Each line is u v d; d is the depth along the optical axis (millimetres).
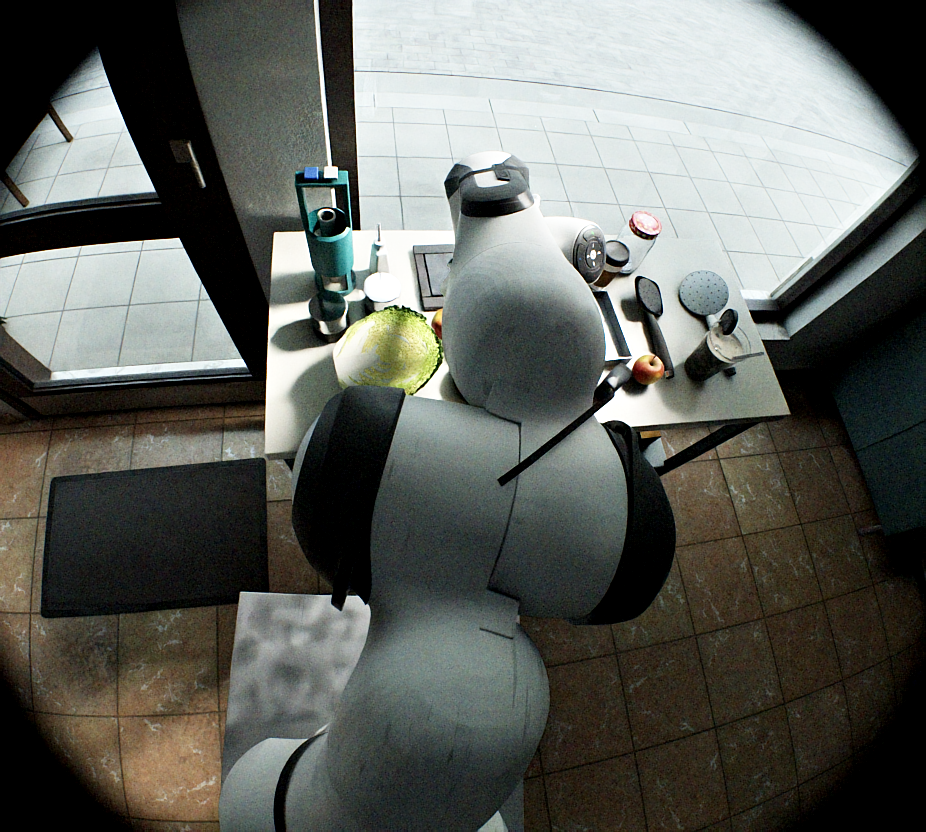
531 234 338
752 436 2030
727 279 1106
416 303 933
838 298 1557
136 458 1586
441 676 191
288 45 634
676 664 1604
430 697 185
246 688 658
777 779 1483
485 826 347
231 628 1436
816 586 1801
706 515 1846
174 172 803
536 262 266
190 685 1351
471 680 191
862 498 2006
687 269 1094
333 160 939
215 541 1523
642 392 936
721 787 1455
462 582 217
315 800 262
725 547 1805
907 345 1617
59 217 827
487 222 351
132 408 1624
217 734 1311
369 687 200
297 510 220
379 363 784
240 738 630
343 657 697
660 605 1678
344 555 208
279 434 788
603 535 226
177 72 629
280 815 290
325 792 242
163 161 776
